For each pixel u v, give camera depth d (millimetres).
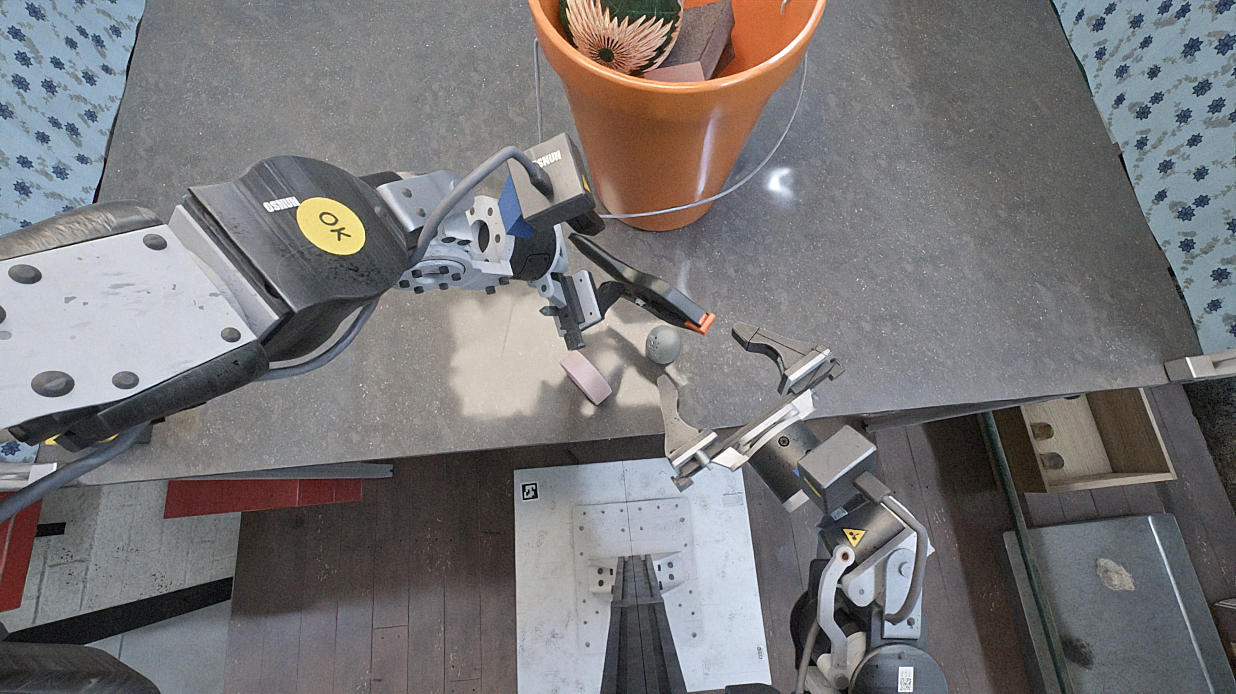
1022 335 582
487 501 1305
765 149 657
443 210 212
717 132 419
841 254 613
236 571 1260
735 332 405
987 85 684
